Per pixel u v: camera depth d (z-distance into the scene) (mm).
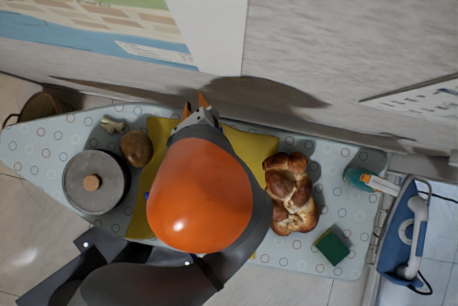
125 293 461
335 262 1048
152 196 481
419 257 945
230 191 464
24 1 354
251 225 503
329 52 346
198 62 520
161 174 493
